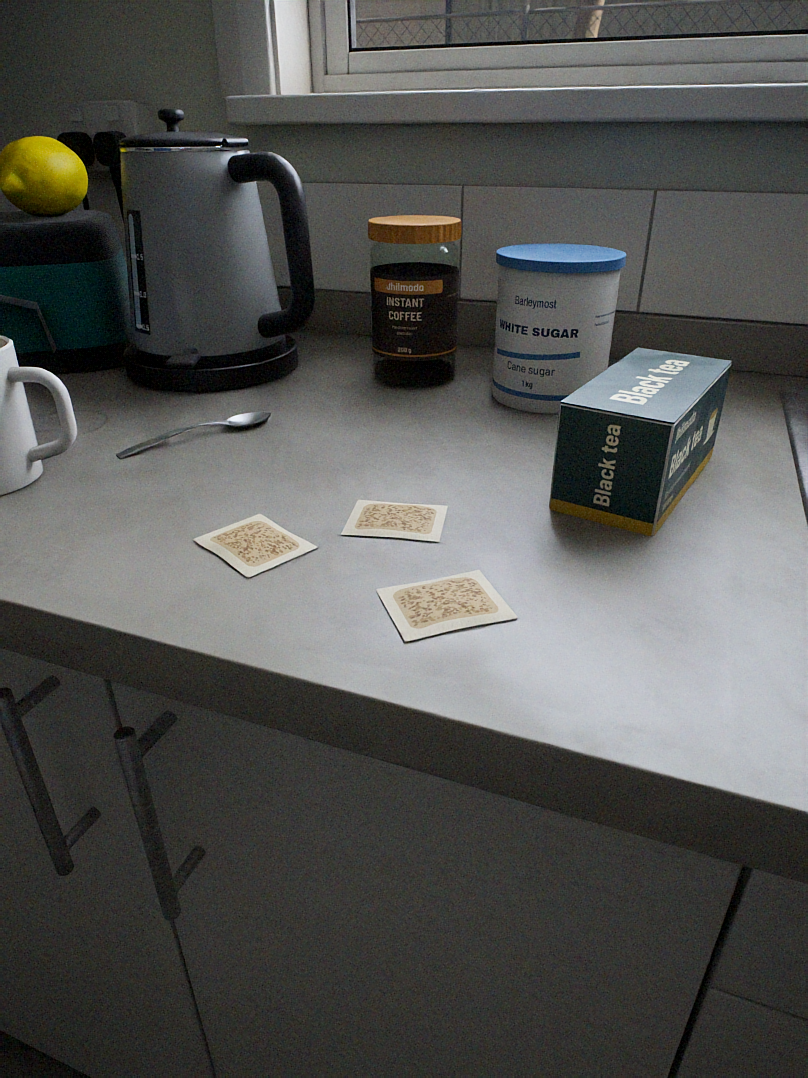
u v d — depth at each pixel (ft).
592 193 2.442
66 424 1.652
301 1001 1.868
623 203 2.422
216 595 1.301
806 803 0.892
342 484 1.711
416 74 2.711
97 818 1.781
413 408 2.181
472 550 1.438
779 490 1.675
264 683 1.134
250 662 1.136
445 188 2.604
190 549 1.445
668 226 2.405
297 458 1.848
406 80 2.733
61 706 1.627
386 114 2.448
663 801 0.952
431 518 1.544
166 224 2.145
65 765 1.744
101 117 2.852
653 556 1.416
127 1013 2.351
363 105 2.461
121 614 1.250
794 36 2.288
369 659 1.141
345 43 2.766
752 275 2.382
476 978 1.531
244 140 2.160
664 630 1.205
